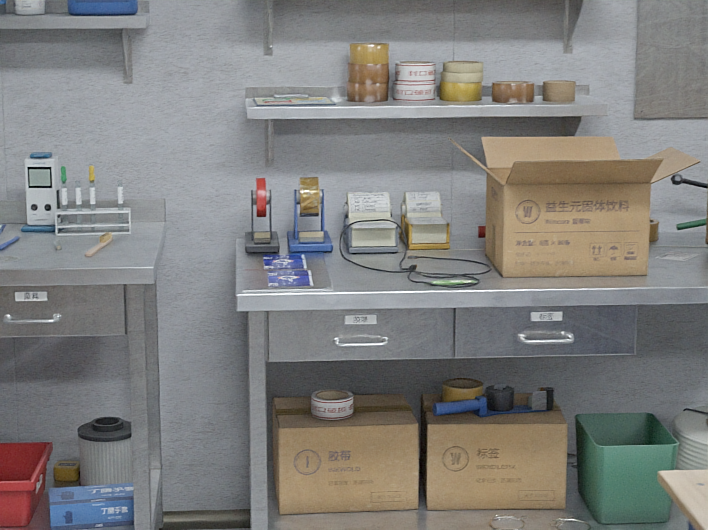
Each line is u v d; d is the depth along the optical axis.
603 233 3.580
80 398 4.168
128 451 3.904
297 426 3.739
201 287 4.130
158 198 4.018
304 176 4.090
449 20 4.034
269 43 4.011
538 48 4.065
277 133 4.062
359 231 3.856
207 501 4.252
